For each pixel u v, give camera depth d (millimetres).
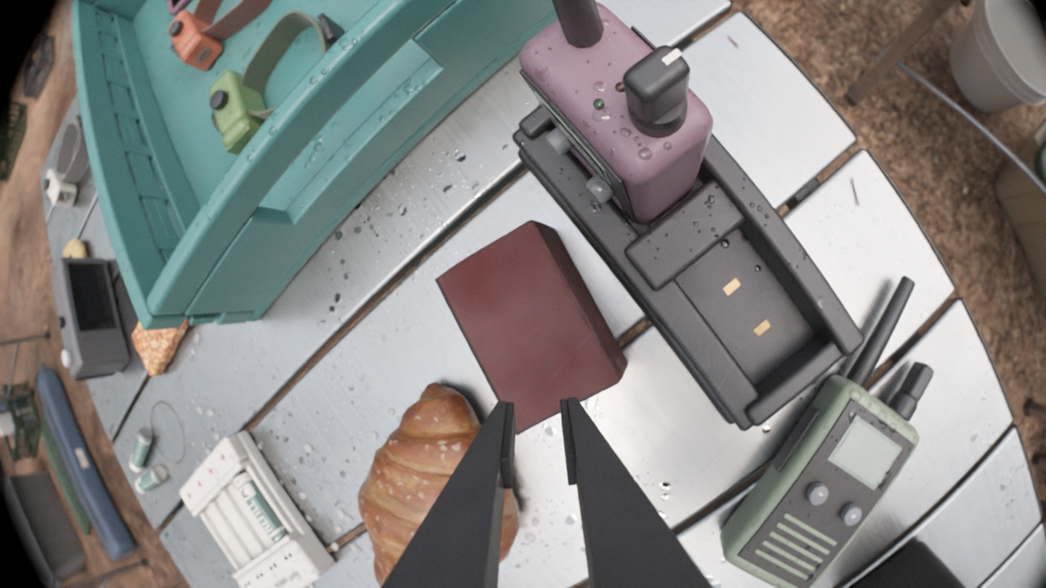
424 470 234
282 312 300
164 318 216
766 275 228
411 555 78
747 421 213
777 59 235
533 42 142
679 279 237
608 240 223
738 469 246
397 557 234
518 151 252
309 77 180
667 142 135
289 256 272
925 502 221
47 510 1429
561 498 266
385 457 244
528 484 269
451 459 237
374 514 235
